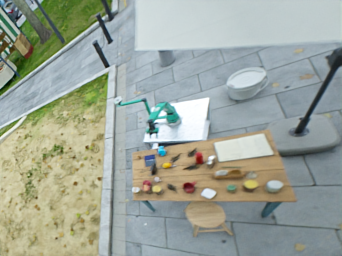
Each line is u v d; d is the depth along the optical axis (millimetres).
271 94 2062
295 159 1745
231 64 2478
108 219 2679
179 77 2935
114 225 2690
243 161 1481
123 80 3786
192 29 768
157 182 1871
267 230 1689
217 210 1675
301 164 1708
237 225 1833
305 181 1652
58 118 4553
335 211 1487
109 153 3149
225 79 2454
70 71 5511
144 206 2511
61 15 7820
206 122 2277
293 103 1910
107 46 4692
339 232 1437
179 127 2117
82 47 5601
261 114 2051
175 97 2843
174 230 2171
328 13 475
